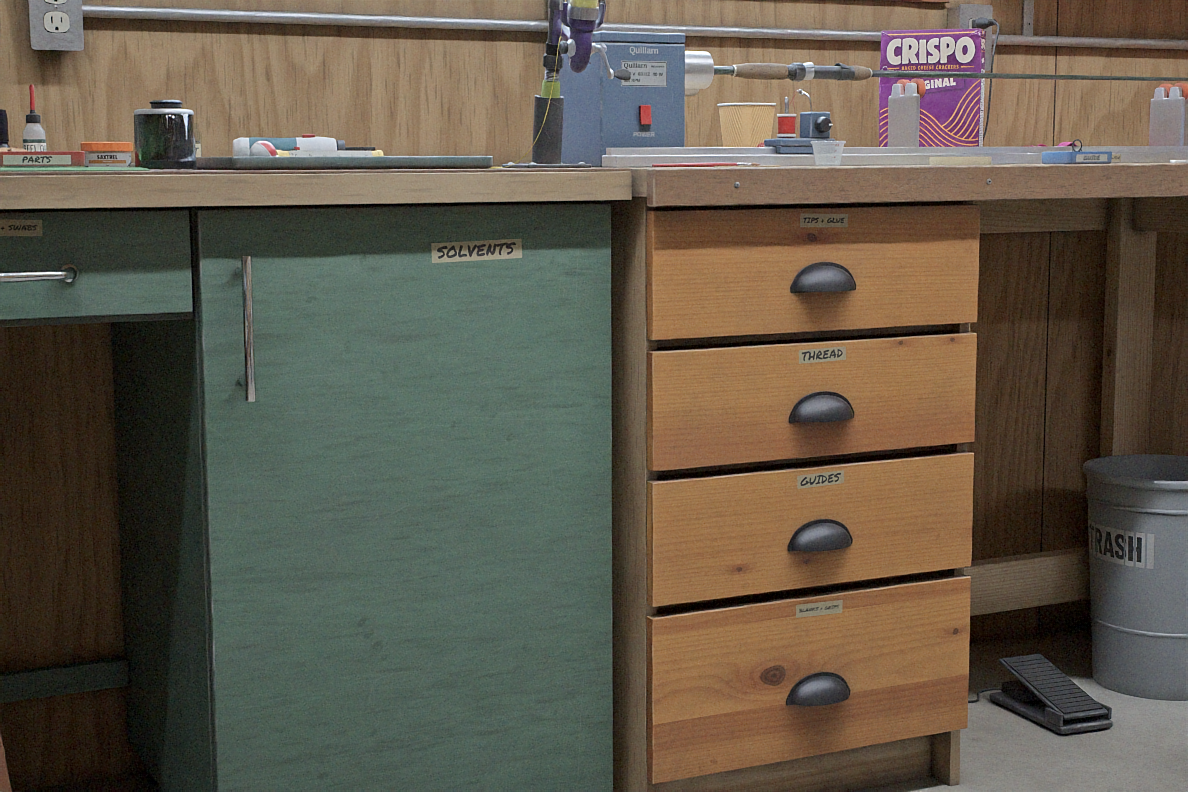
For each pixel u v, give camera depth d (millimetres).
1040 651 3264
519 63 2779
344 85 2659
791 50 2994
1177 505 2904
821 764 2517
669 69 2391
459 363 2178
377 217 2109
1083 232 3319
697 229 2252
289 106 2626
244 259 2001
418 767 2218
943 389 2454
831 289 2320
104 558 2585
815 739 2428
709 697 2344
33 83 2464
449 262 2156
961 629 2518
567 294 2231
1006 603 3082
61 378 2528
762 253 2299
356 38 2659
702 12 2911
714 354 2285
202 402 2052
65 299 1967
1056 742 2759
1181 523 2908
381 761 2195
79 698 2594
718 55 2934
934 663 2504
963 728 2541
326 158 2082
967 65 2792
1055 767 2646
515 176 2149
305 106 2637
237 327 2050
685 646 2318
